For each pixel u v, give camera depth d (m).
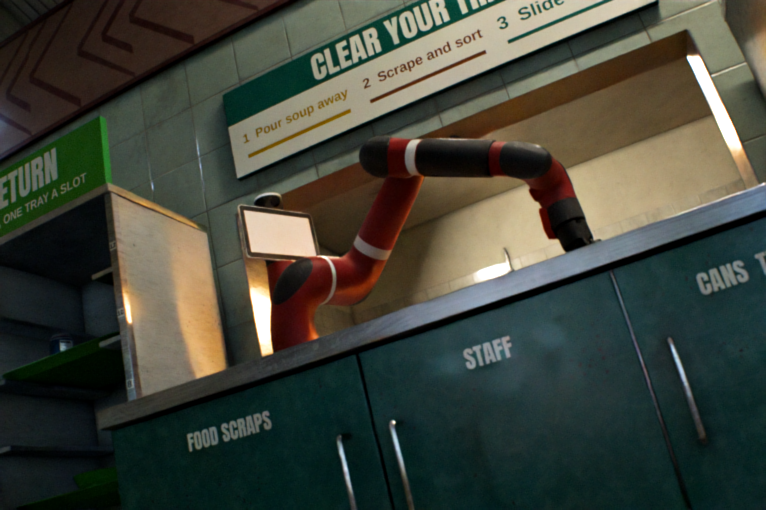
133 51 2.540
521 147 1.571
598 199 5.406
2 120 2.767
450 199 5.605
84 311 2.302
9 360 1.954
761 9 1.381
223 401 1.369
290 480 1.278
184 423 1.393
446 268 5.773
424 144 1.681
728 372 1.035
